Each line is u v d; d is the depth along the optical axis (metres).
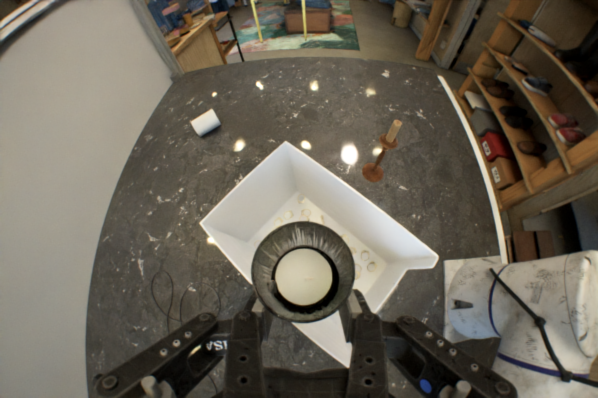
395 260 0.335
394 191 0.458
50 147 0.263
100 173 0.452
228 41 1.555
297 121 0.563
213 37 1.142
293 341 0.340
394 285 0.268
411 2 1.909
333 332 0.268
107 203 0.487
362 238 0.381
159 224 0.457
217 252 0.422
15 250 0.161
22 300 0.150
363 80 0.636
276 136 0.544
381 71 0.661
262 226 0.430
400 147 0.509
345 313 0.093
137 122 0.590
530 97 0.634
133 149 0.585
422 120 0.549
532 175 0.707
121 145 0.531
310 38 2.441
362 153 0.506
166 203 0.481
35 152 0.219
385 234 0.279
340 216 0.374
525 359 0.113
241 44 2.527
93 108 0.383
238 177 0.498
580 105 0.439
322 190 0.334
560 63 0.376
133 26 0.422
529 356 0.110
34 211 0.225
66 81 0.263
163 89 0.695
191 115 0.619
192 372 0.054
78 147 0.357
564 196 0.627
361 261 0.390
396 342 0.067
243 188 0.276
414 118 0.553
